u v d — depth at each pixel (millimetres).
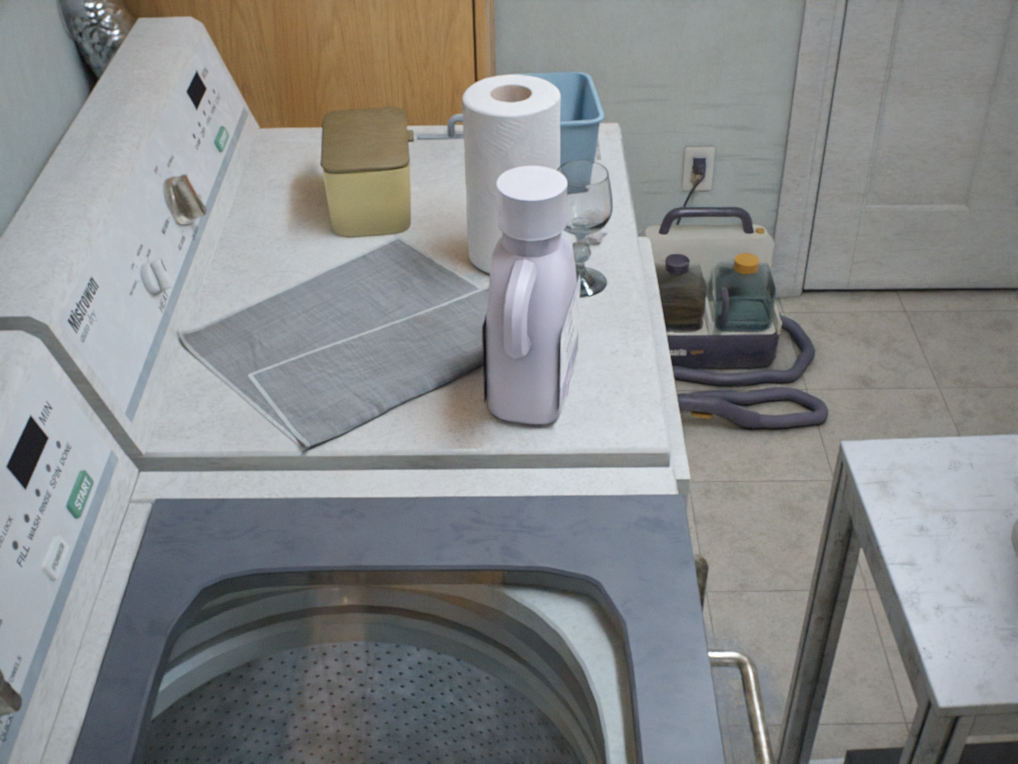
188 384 1344
